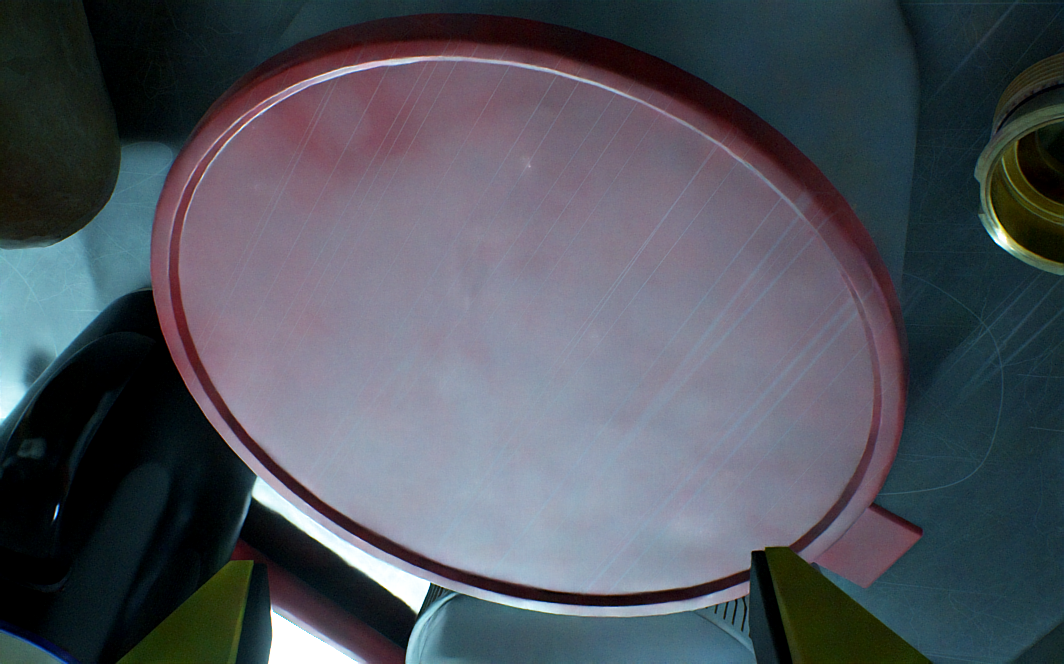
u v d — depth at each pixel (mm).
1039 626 650
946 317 572
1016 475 607
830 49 521
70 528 557
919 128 531
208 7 564
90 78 535
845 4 511
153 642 260
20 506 523
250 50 571
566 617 561
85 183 553
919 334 579
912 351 584
